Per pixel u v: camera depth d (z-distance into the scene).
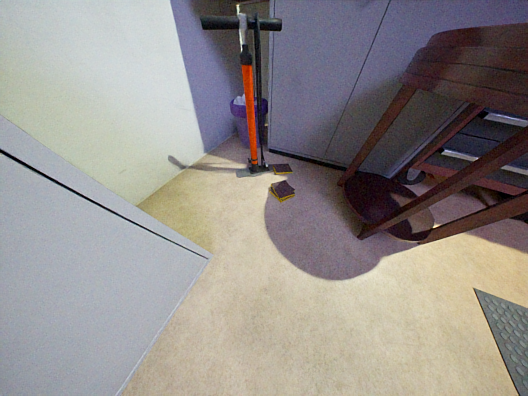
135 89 0.508
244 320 0.367
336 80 0.515
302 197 0.683
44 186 0.100
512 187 0.494
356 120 0.585
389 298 0.395
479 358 0.295
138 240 0.191
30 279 0.105
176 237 0.259
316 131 0.702
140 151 0.602
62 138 0.386
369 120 0.563
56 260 0.118
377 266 0.459
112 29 0.395
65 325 0.137
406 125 0.517
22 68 0.286
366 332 0.345
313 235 0.542
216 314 0.375
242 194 0.698
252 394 0.277
